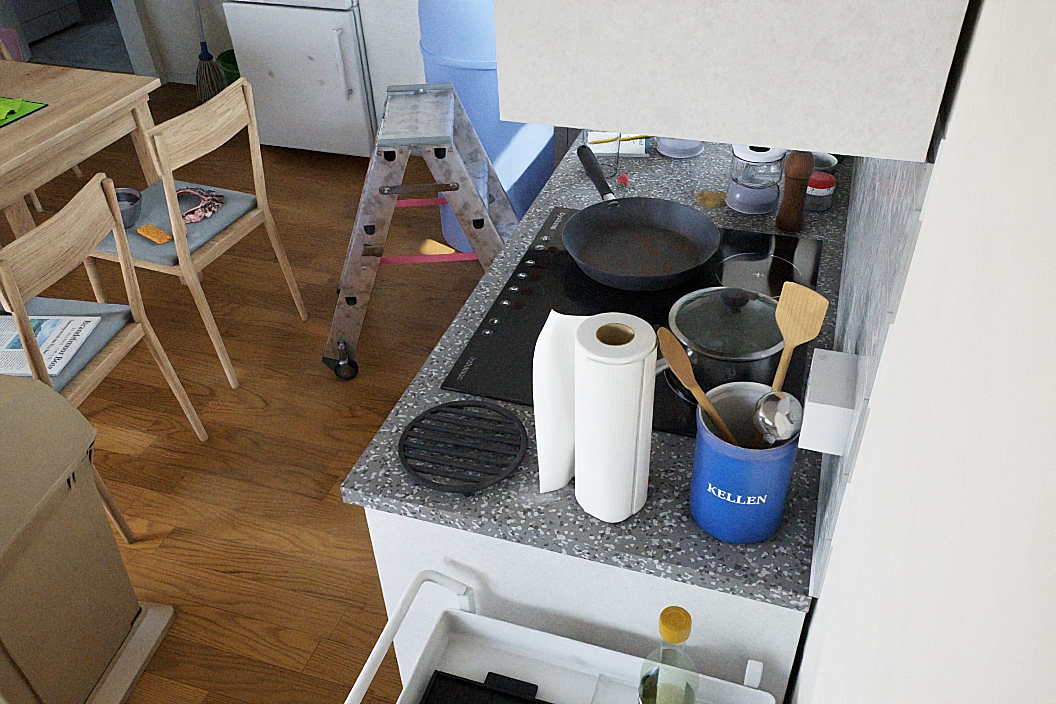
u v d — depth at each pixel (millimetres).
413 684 1119
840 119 685
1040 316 336
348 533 2304
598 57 715
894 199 889
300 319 3082
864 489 774
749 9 658
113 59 5240
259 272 3334
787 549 1073
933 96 655
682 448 1216
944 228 597
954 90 674
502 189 2903
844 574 813
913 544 506
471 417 1280
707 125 721
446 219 3380
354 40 3692
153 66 4834
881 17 634
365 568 2212
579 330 1001
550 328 1067
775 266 1563
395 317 3074
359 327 2732
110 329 2270
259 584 2185
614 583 1120
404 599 1132
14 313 1864
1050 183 357
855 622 687
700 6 667
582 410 1030
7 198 2477
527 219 1738
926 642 430
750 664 1075
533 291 1525
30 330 1905
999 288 409
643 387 995
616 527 1108
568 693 1141
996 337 398
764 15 657
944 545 427
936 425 500
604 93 732
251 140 2656
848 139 692
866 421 847
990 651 325
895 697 483
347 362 2749
